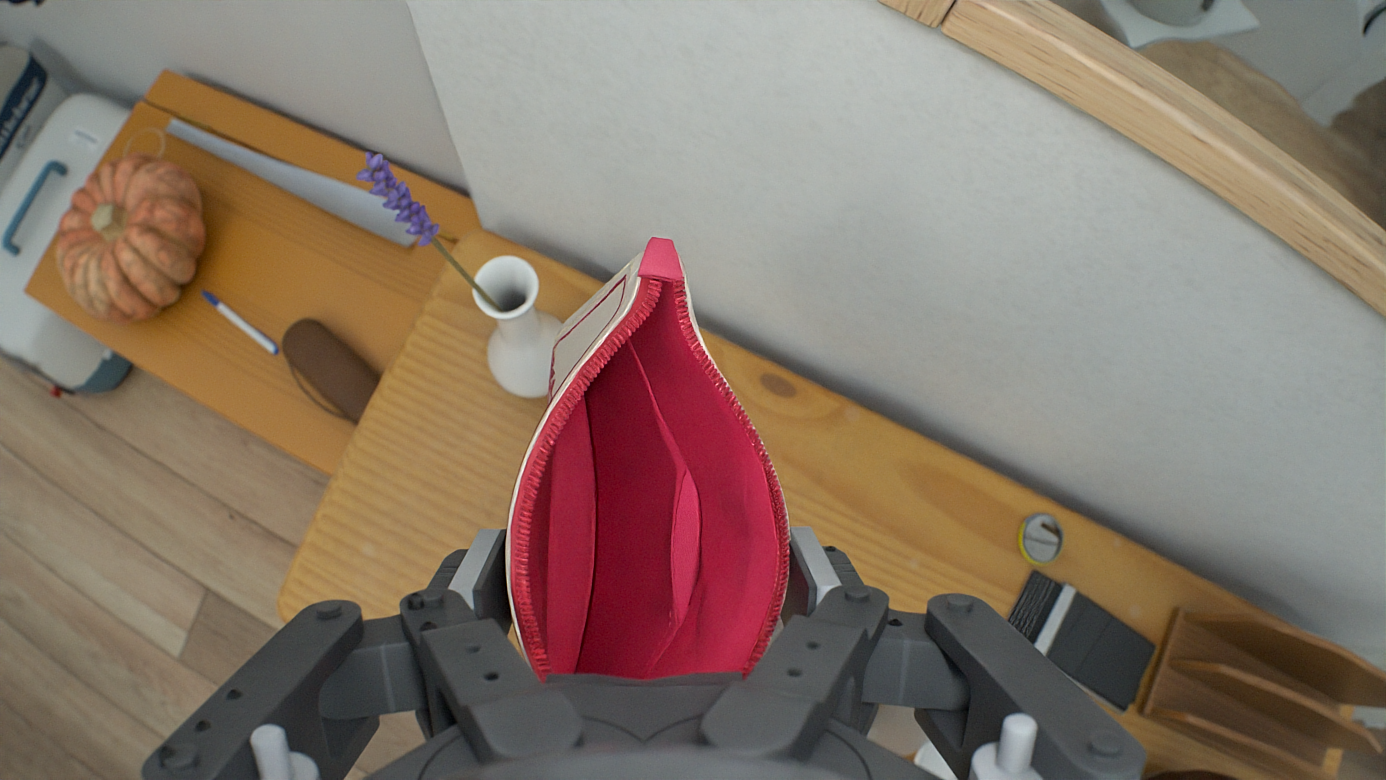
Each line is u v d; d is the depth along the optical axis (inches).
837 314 20.09
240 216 35.29
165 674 46.24
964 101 11.08
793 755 3.68
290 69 32.67
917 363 20.69
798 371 25.28
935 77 10.89
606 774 2.30
